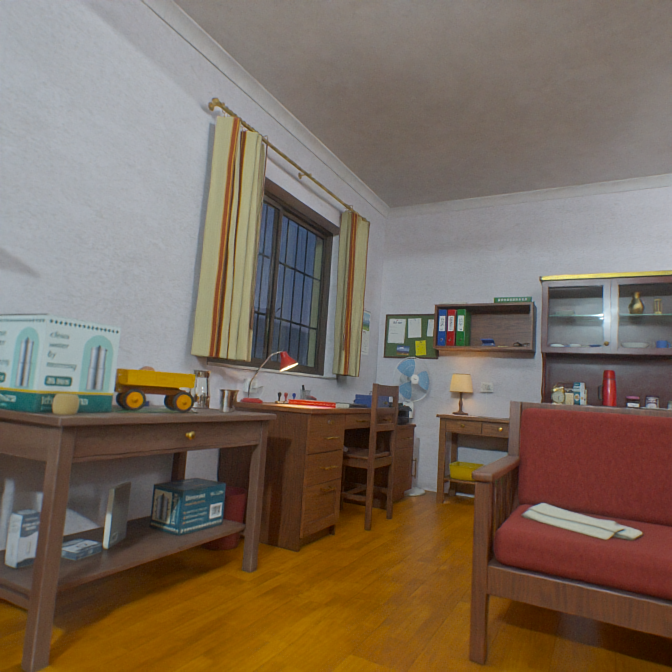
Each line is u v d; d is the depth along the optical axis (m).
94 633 1.650
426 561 2.603
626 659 1.713
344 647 1.667
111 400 1.785
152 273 2.507
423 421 4.726
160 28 2.540
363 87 3.122
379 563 2.523
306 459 2.662
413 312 4.912
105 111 2.264
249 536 2.304
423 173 4.260
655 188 4.070
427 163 4.074
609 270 4.151
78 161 2.149
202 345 2.677
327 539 2.874
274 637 1.703
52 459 1.476
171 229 2.615
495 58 2.779
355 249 4.169
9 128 1.899
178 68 2.649
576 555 1.539
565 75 2.882
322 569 2.384
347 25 2.604
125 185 2.361
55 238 2.062
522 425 2.199
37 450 1.527
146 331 2.477
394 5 2.450
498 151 3.803
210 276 2.719
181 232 2.677
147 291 2.480
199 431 1.991
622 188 4.168
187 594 2.001
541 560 1.581
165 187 2.577
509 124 3.426
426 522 3.421
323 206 4.032
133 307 2.407
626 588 1.476
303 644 1.669
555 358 4.234
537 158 3.871
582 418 2.088
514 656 1.683
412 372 4.507
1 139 1.874
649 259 4.026
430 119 3.429
